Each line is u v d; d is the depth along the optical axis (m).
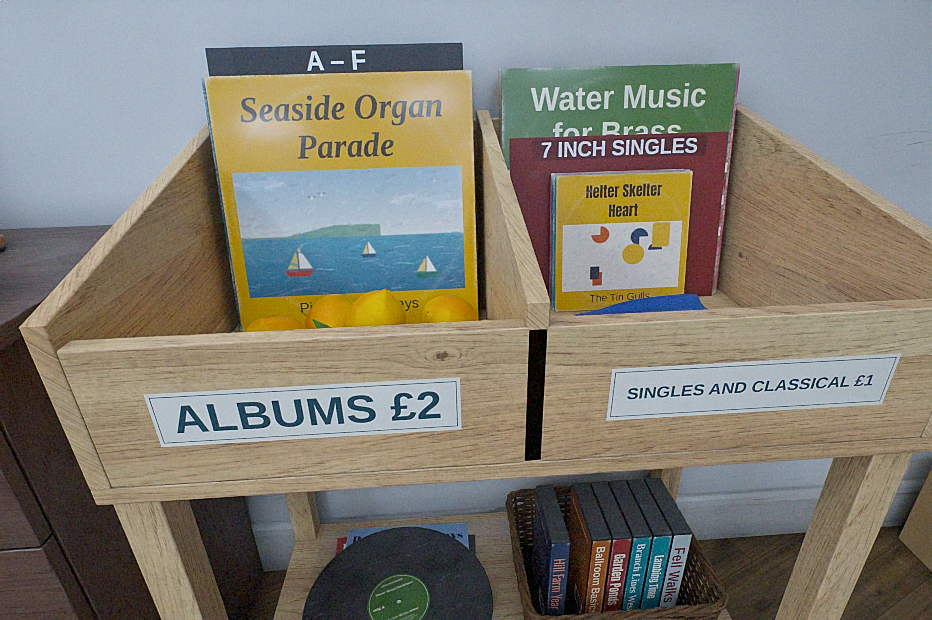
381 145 0.627
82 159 0.719
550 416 0.421
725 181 0.713
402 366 0.391
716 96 0.680
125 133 0.708
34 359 0.369
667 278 0.714
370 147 0.627
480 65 0.702
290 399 0.396
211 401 0.392
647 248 0.702
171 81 0.685
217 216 0.655
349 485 0.437
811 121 0.763
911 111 0.766
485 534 0.965
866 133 0.776
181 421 0.398
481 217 0.704
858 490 0.497
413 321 0.687
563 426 0.426
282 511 1.016
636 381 0.410
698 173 0.705
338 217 0.646
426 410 0.409
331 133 0.620
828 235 0.554
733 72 0.673
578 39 0.696
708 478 1.054
